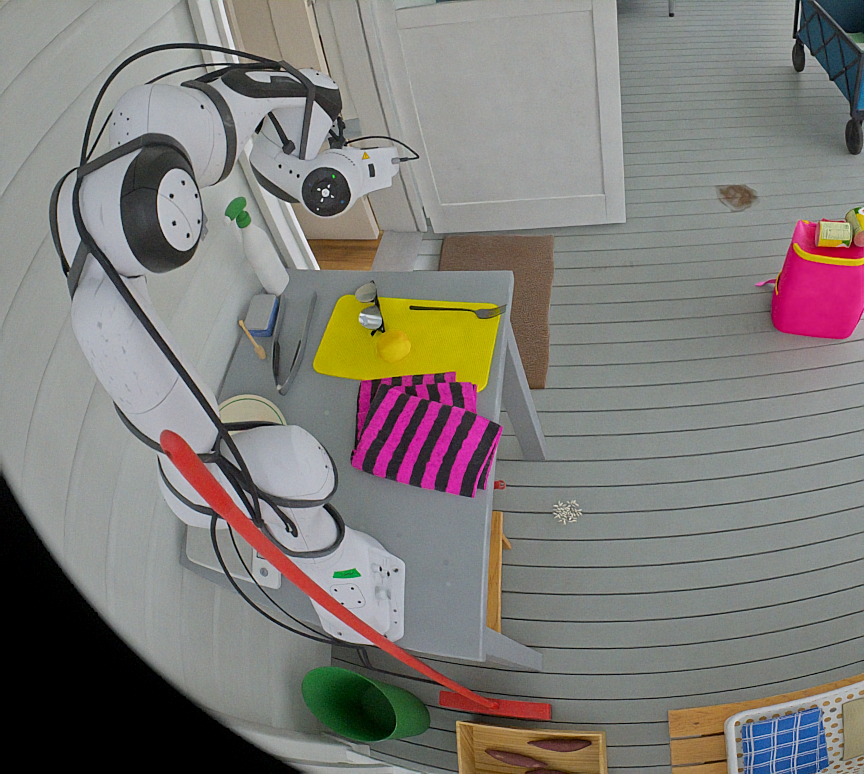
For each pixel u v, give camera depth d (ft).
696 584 4.022
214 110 1.713
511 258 7.428
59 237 1.075
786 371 5.899
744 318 6.541
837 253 5.720
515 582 4.065
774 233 7.646
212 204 3.370
